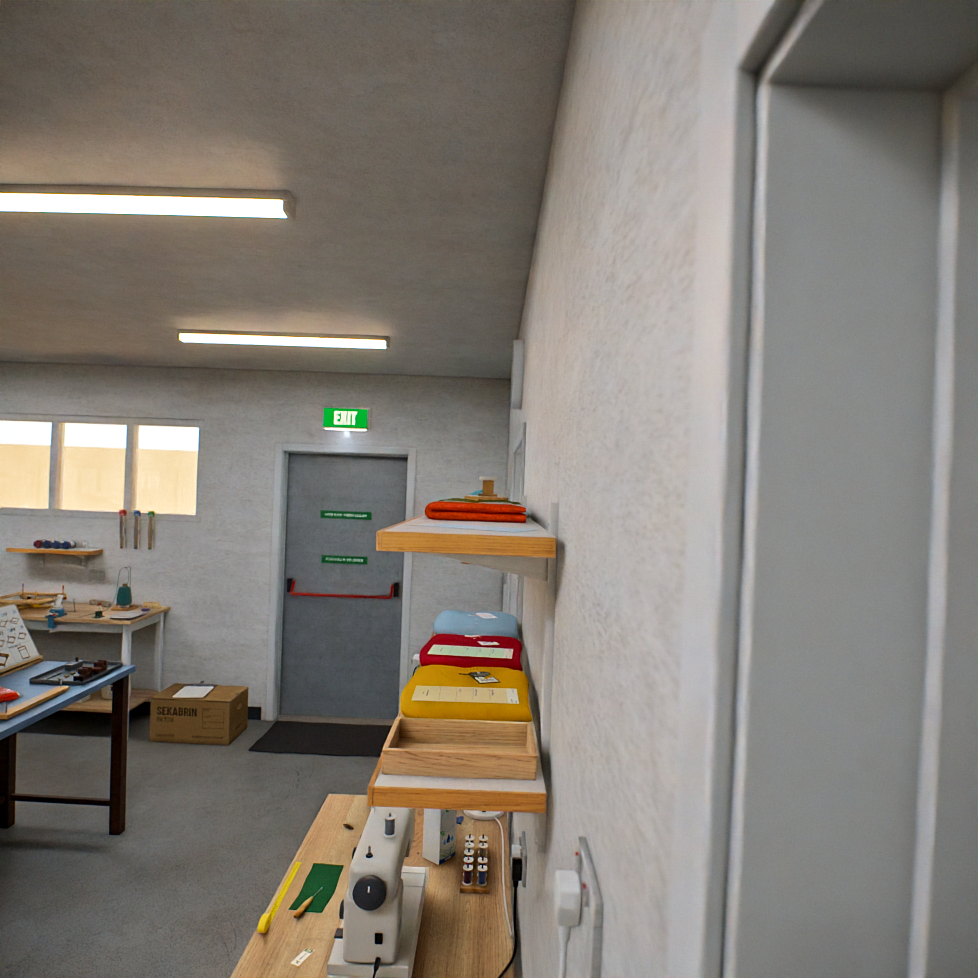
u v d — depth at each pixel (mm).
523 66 1350
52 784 3949
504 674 1530
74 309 3490
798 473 290
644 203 535
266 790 4015
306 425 5212
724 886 298
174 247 2497
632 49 608
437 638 1859
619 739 555
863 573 290
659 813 421
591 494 767
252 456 5211
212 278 2873
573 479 943
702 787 304
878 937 290
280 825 3609
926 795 284
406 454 5211
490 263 2560
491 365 4686
